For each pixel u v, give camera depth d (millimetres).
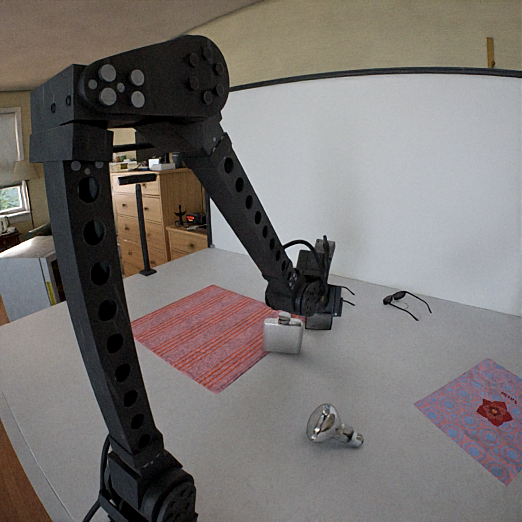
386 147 1018
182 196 2329
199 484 426
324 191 1213
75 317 190
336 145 1128
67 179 152
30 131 3290
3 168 3131
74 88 128
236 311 996
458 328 840
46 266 1434
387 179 1049
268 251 382
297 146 1227
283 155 1277
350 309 999
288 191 1312
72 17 1603
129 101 153
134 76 149
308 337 852
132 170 2443
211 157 258
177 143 240
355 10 1413
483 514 312
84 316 181
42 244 1668
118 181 1138
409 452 462
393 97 948
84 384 639
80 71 128
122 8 1642
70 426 513
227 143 274
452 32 1152
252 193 329
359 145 1075
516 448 409
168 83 174
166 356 761
